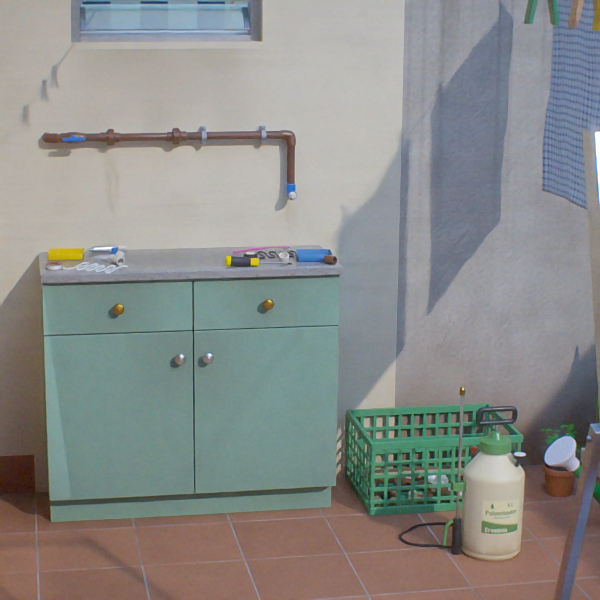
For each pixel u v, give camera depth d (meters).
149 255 4.449
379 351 4.779
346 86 4.564
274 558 4.162
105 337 4.256
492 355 4.858
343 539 4.310
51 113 4.408
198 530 4.367
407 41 4.569
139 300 4.251
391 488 4.496
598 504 4.605
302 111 4.555
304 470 4.466
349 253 4.686
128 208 4.518
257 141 4.549
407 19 4.554
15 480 4.639
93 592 3.910
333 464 4.480
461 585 3.985
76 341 4.242
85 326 4.237
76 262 4.332
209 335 4.314
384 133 4.621
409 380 4.821
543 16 4.635
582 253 4.840
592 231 2.120
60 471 4.319
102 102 4.431
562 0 4.378
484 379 4.872
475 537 4.145
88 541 4.265
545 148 4.556
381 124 4.612
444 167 4.683
